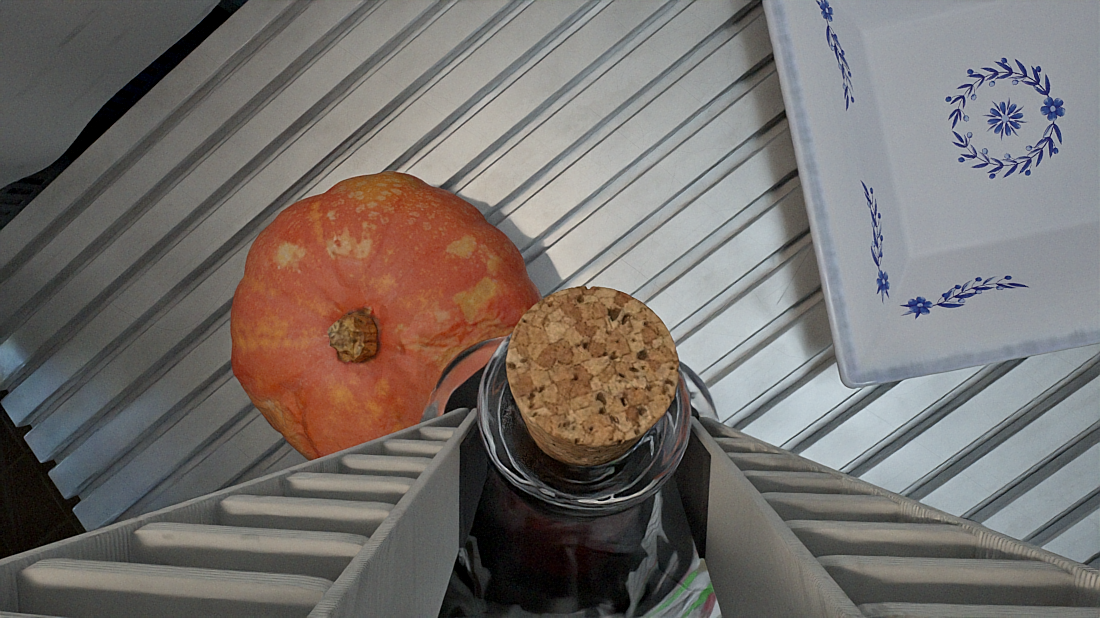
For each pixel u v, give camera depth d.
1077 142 0.396
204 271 0.497
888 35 0.409
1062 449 0.421
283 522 0.073
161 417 0.492
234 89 0.477
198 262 0.484
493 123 0.453
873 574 0.060
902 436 0.432
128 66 0.473
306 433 0.376
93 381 0.498
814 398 0.430
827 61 0.384
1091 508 0.410
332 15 0.466
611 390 0.095
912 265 0.406
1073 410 0.409
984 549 0.068
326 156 0.469
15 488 1.340
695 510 0.106
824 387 0.429
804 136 0.378
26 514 1.338
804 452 0.431
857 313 0.379
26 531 1.339
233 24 0.476
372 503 0.073
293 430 0.380
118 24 0.434
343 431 0.370
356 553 0.063
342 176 0.468
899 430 0.435
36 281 0.503
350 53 0.465
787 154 0.428
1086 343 0.360
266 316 0.374
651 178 0.440
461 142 0.456
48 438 0.505
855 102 0.395
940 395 0.419
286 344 0.370
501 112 0.452
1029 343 0.365
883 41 0.409
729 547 0.087
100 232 0.494
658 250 0.440
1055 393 0.419
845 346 0.378
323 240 0.370
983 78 0.402
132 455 0.509
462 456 0.102
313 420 0.370
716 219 0.435
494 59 0.451
